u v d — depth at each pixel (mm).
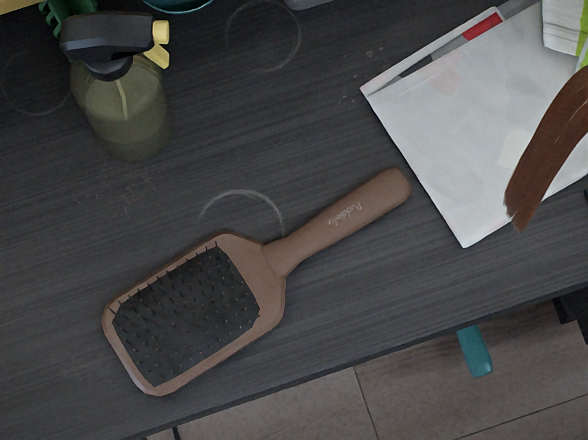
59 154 1104
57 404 1060
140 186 1098
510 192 901
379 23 1126
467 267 1081
